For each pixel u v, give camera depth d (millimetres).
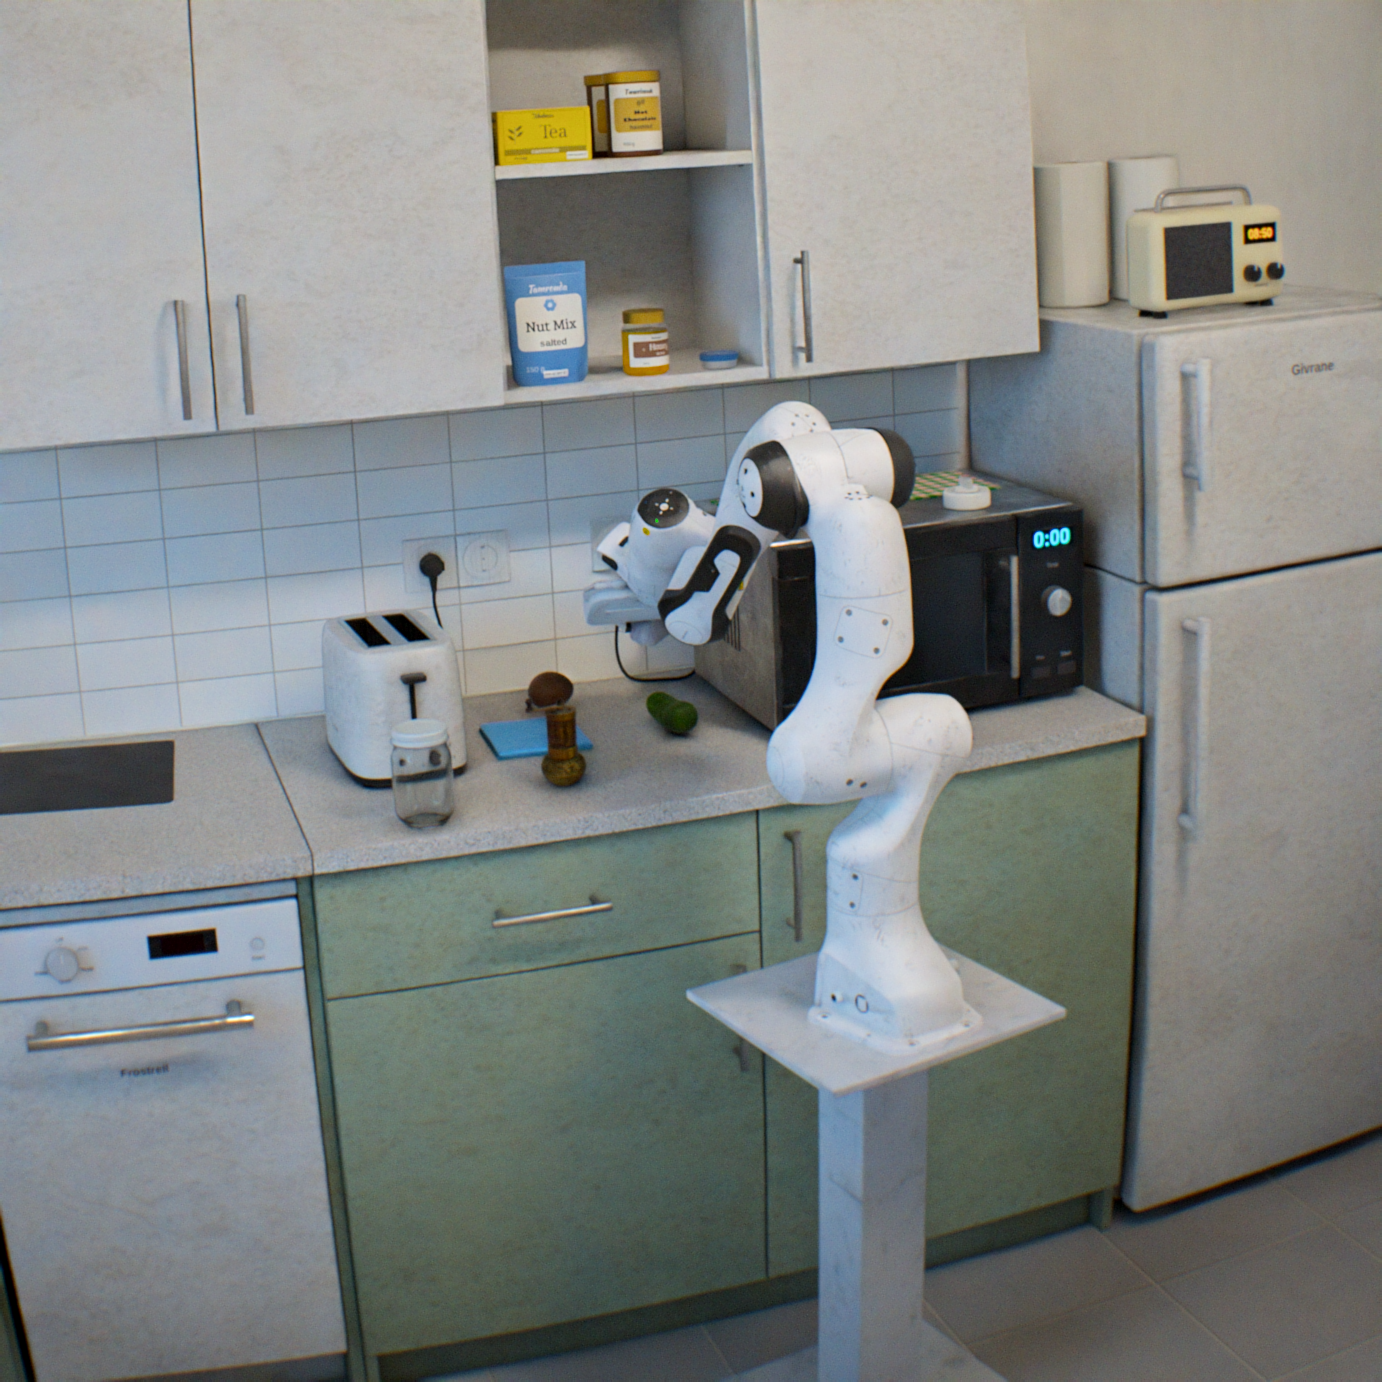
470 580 3061
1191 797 2746
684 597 2585
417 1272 2495
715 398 3157
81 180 2577
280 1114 2445
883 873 2229
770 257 2833
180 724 2963
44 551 2896
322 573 3008
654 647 3154
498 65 3033
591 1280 2563
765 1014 2288
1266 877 2796
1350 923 2850
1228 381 2716
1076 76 3304
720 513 2504
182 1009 2404
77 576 2911
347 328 2680
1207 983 2781
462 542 3054
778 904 2597
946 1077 2687
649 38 3093
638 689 3060
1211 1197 2861
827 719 2214
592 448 3108
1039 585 2810
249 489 2971
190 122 2610
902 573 2231
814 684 2250
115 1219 2394
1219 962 2784
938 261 2903
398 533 3035
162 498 2938
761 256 2850
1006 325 2939
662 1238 2587
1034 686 2818
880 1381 2288
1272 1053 2829
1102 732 2696
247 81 2626
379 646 2678
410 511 3038
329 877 2433
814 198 2845
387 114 2678
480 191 2717
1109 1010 2753
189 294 2622
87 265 2585
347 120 2664
